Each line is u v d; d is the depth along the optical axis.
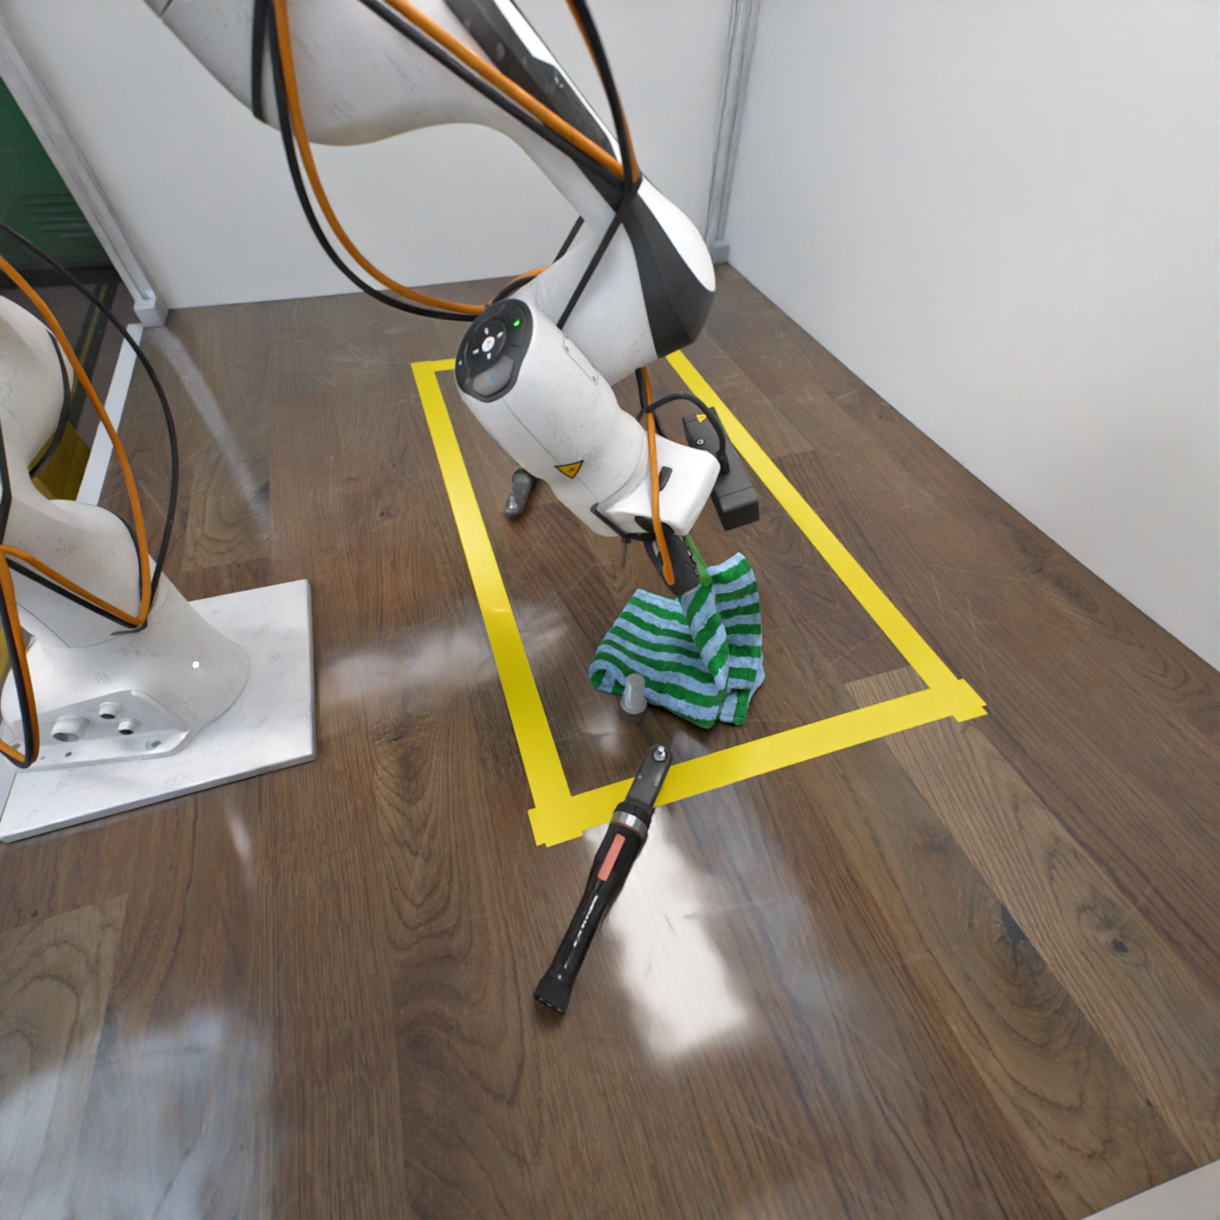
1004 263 0.882
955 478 0.993
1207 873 0.605
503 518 0.929
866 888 0.589
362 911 0.573
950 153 0.927
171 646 0.623
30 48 1.060
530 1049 0.508
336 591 0.830
